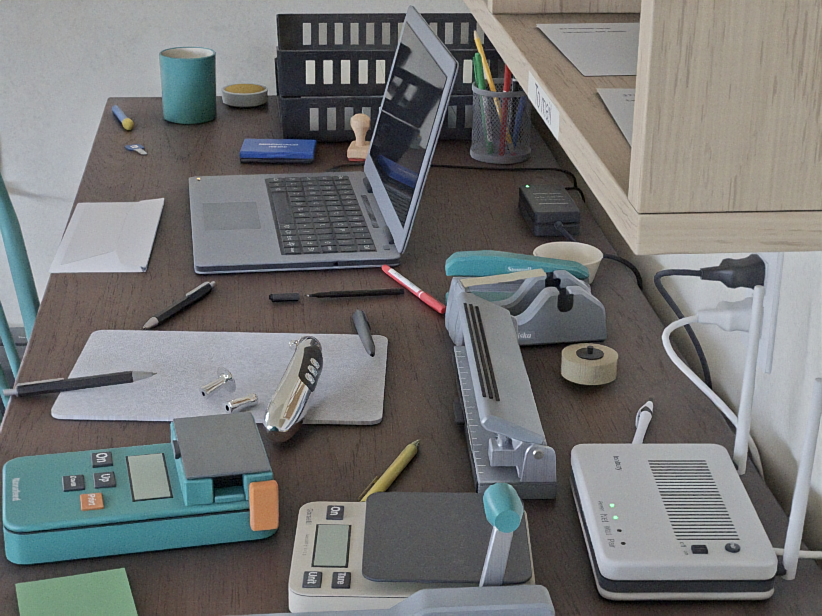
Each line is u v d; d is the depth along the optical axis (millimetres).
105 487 1171
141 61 2401
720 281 1310
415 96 1789
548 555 1154
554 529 1190
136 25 2380
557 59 728
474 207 1914
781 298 1280
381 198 1860
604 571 1088
